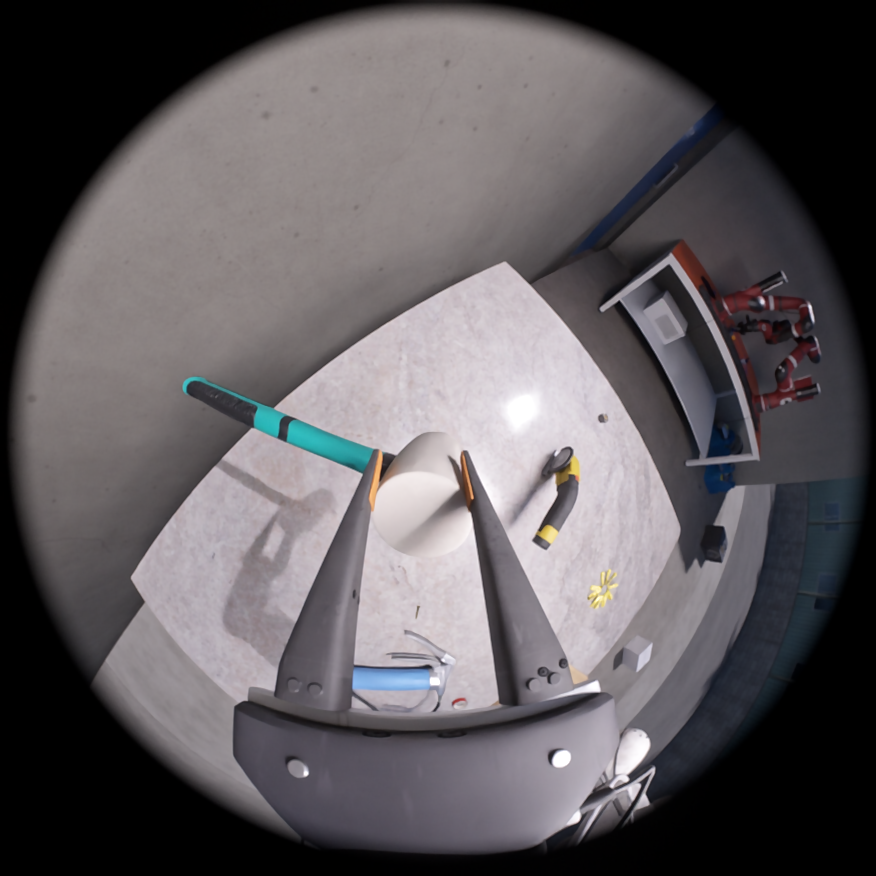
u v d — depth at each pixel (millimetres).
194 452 482
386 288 612
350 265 438
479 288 619
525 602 72
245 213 182
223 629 341
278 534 427
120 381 176
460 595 489
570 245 1261
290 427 175
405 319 556
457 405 552
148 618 622
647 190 1006
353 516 102
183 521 366
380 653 426
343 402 498
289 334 487
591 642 542
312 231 295
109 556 273
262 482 435
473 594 495
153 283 144
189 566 350
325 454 177
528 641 60
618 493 628
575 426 619
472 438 548
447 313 583
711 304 883
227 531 396
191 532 368
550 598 533
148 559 308
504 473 553
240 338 372
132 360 181
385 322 787
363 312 641
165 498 463
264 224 220
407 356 544
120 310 120
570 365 648
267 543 417
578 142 327
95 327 94
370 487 120
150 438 304
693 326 1802
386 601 454
